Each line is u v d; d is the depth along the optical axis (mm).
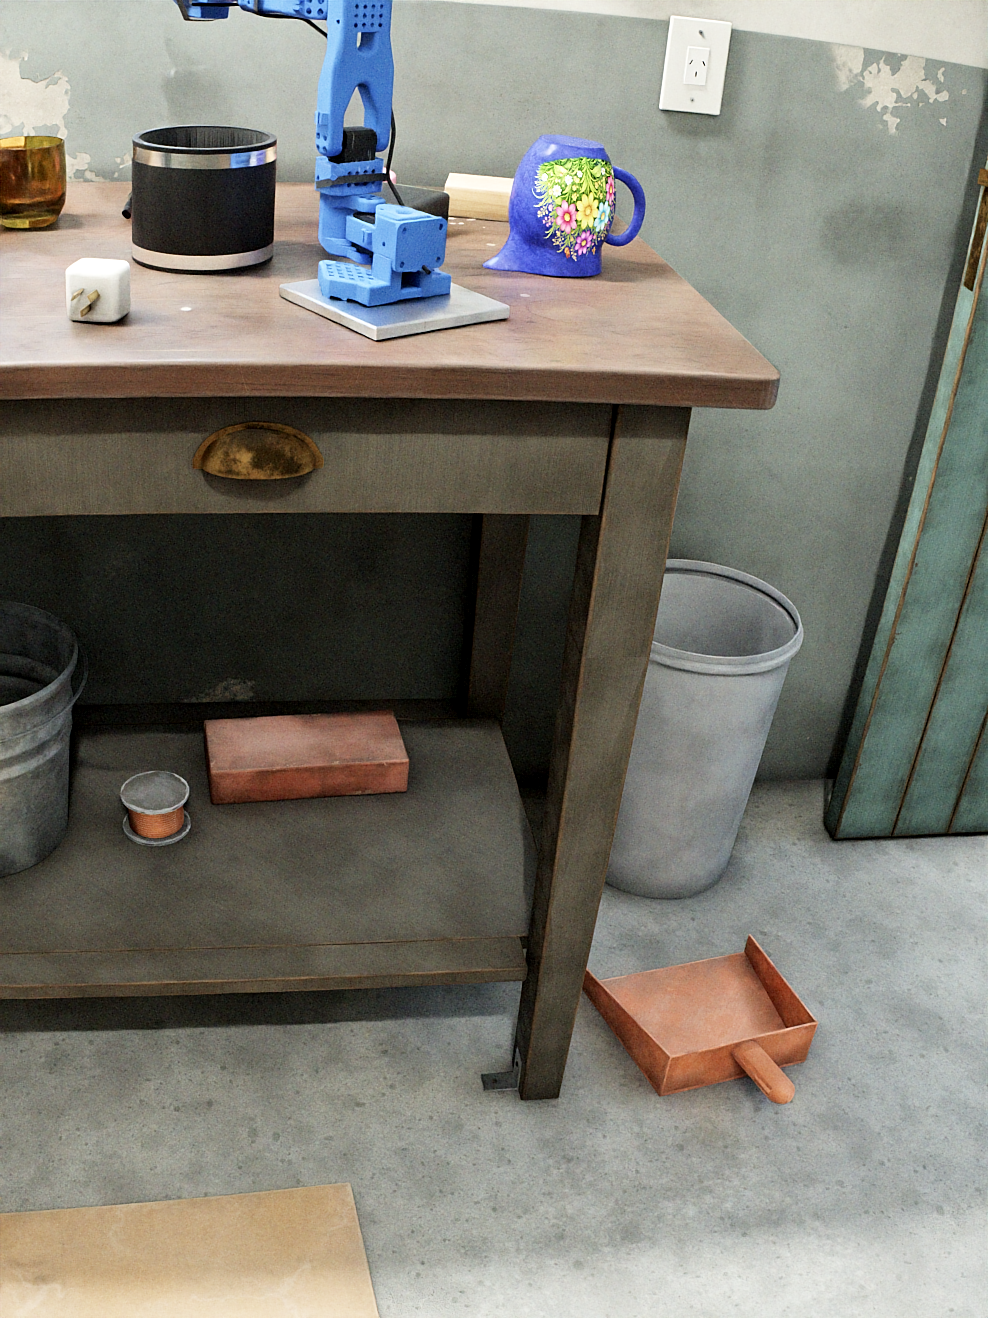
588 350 1073
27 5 1357
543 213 1215
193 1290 1319
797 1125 1570
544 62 1485
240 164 1133
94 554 1759
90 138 1458
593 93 1514
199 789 1685
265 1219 1401
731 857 1982
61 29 1380
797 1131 1562
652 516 1167
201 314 1081
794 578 1942
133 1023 1623
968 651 1859
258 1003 1671
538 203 1213
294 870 1575
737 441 1805
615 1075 1619
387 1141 1511
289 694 1927
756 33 1493
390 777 1694
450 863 1608
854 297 1707
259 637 1868
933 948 1847
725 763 1760
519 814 1696
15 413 1031
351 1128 1522
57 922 1468
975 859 2021
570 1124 1552
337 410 1073
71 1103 1511
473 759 1784
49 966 1411
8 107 1420
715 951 1813
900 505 1897
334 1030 1645
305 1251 1372
